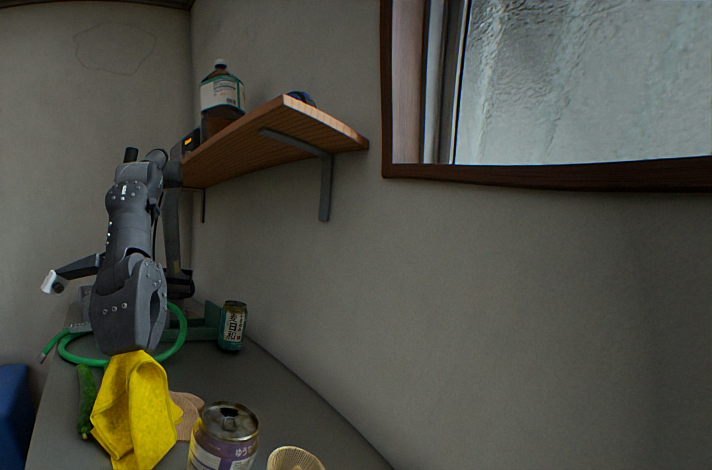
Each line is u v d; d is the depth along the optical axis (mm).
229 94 311
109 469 325
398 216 206
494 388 125
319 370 460
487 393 136
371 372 333
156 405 336
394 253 238
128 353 312
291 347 539
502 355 110
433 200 140
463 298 151
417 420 250
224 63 270
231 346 608
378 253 267
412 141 135
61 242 927
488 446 133
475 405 154
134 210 302
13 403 922
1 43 296
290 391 473
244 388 483
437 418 215
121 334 291
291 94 185
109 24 329
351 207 283
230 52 306
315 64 158
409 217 189
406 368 264
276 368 553
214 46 337
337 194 298
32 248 914
